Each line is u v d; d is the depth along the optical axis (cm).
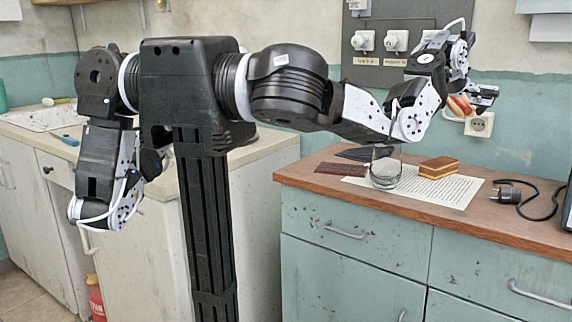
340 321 107.3
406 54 108.9
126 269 127.0
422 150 115.4
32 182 155.2
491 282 78.4
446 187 92.9
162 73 53.7
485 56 98.4
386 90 116.9
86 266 169.2
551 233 72.1
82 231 130.7
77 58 221.3
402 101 66.2
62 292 172.3
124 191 67.6
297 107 49.4
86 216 63.1
